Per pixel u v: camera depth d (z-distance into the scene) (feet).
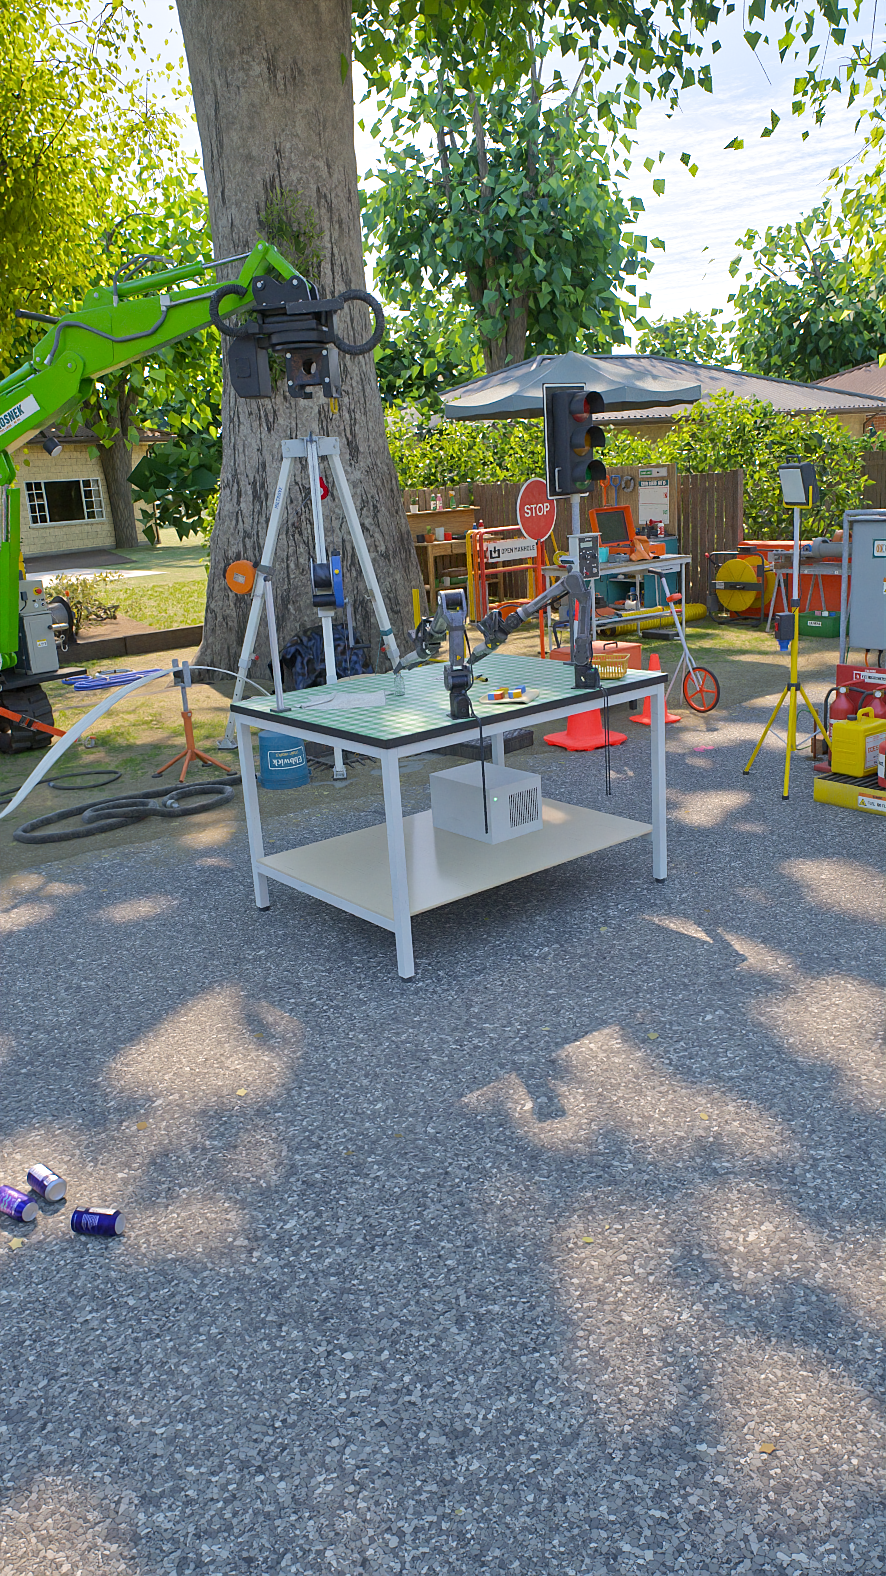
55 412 23.644
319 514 22.510
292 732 14.033
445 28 46.591
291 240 32.013
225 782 22.349
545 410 25.360
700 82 47.273
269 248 21.889
